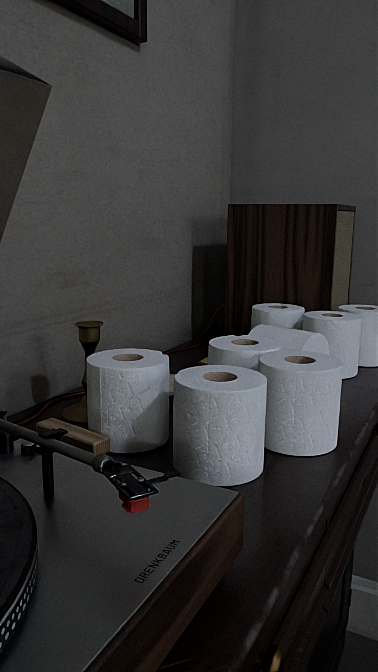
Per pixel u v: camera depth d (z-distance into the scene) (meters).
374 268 1.369
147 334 1.192
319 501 0.578
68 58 0.879
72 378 0.976
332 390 0.678
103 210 1.004
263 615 0.413
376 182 1.330
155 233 1.176
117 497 0.437
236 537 0.443
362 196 1.351
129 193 1.073
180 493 0.445
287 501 0.577
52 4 0.835
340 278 1.214
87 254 0.976
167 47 1.139
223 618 0.408
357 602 1.540
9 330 0.828
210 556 0.396
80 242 0.955
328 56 1.327
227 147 1.457
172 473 0.374
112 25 0.941
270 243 1.186
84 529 0.392
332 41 1.317
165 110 1.159
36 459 0.504
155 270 1.193
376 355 1.098
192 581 0.371
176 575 0.348
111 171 1.013
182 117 1.226
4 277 0.808
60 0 0.834
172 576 0.346
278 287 1.196
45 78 0.838
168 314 1.266
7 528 0.347
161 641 0.338
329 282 1.144
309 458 0.681
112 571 0.346
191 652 0.376
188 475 0.618
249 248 1.210
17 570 0.306
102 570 0.347
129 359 0.736
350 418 0.819
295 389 0.668
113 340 1.078
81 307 0.977
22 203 0.824
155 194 1.159
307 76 1.358
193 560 0.369
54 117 0.865
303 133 1.387
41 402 0.910
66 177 0.905
